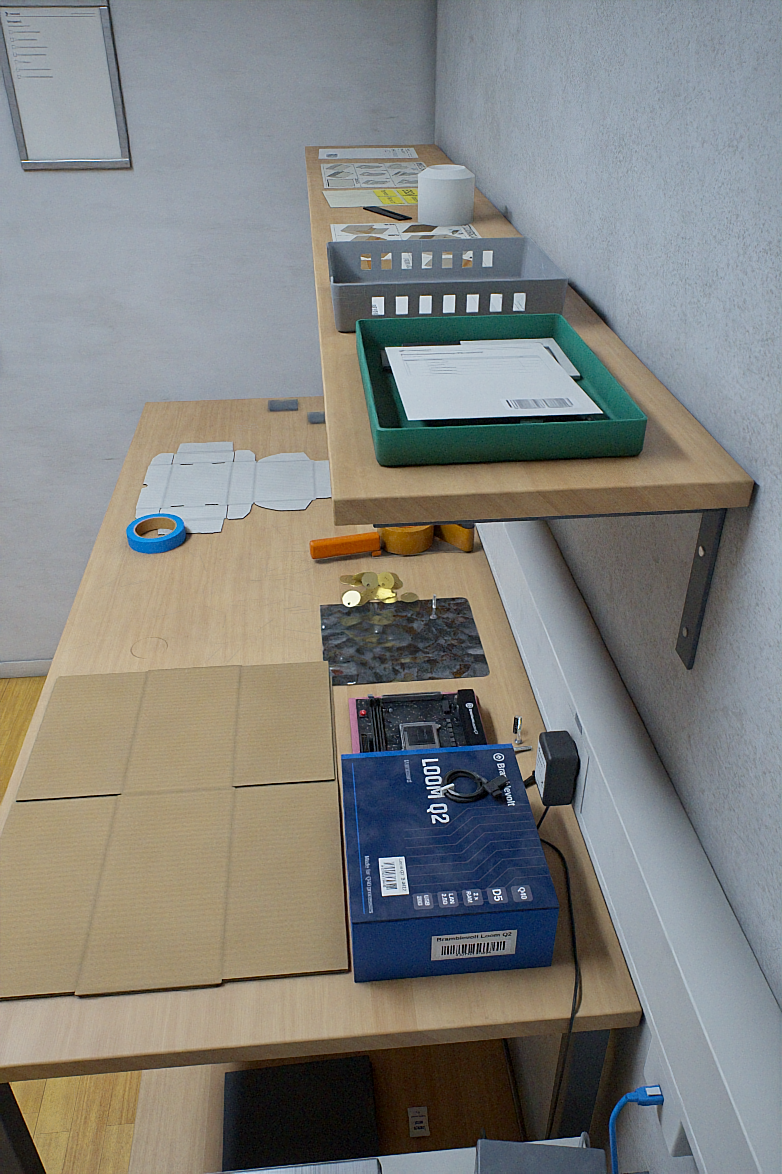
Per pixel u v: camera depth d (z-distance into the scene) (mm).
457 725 1326
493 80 1489
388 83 2117
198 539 1808
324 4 2024
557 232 1158
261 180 2203
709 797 780
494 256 1097
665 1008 736
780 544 637
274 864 1124
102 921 1055
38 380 2412
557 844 1158
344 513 644
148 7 1998
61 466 2545
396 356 846
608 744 907
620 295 937
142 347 2390
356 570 1709
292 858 1131
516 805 1078
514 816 1063
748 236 660
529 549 1225
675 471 672
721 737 750
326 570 1710
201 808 1201
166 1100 1652
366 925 947
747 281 665
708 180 720
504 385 766
